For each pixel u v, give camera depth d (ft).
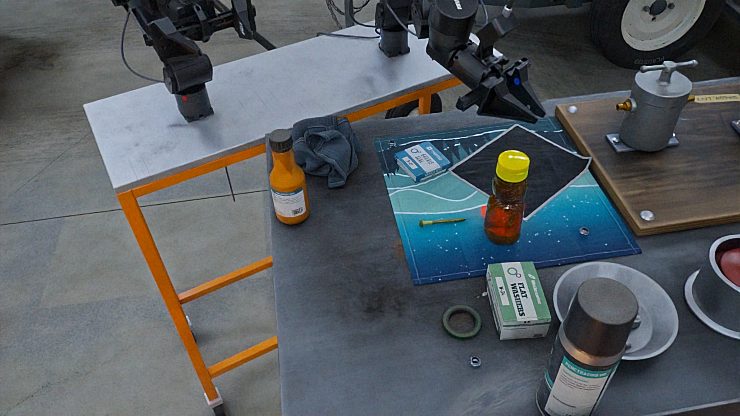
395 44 4.180
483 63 2.830
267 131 3.650
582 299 1.817
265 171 7.621
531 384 2.335
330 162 3.116
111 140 3.624
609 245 2.835
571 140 3.423
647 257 2.784
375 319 2.572
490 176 3.202
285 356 2.452
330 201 3.108
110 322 6.004
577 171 3.217
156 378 5.540
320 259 2.824
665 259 2.772
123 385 5.497
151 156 3.503
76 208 7.214
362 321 2.566
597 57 9.404
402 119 3.609
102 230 6.936
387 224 2.979
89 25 10.600
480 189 3.130
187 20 2.840
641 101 3.036
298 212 2.919
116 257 6.630
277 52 4.330
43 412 5.324
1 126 8.467
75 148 8.061
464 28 2.772
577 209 3.014
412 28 4.537
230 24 2.975
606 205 3.031
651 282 2.529
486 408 2.268
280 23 10.477
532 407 2.266
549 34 9.965
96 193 7.400
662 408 2.251
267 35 10.178
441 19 2.748
